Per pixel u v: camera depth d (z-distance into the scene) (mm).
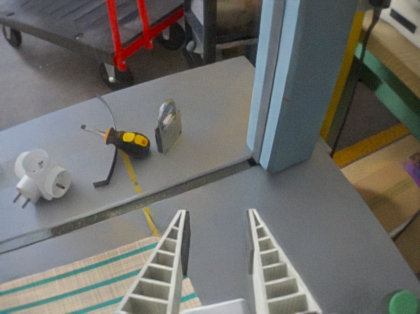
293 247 427
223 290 393
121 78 1691
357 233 435
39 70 1963
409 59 527
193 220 454
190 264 415
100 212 466
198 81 628
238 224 450
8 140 544
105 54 1518
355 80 546
